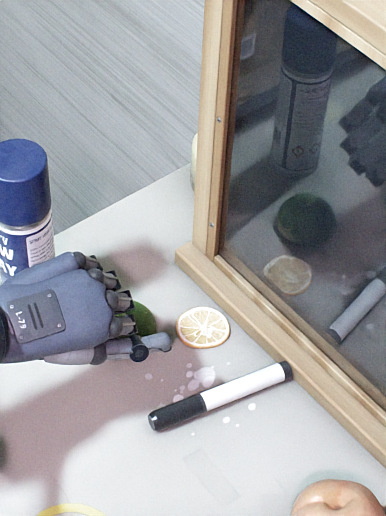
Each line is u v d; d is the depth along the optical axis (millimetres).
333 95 835
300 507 864
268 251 1024
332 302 976
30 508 917
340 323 981
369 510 842
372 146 827
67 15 1552
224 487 937
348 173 867
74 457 951
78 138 1716
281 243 998
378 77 783
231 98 941
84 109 1650
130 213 1139
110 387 1000
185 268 1082
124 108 1546
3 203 913
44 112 1775
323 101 849
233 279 1053
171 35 1355
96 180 1735
